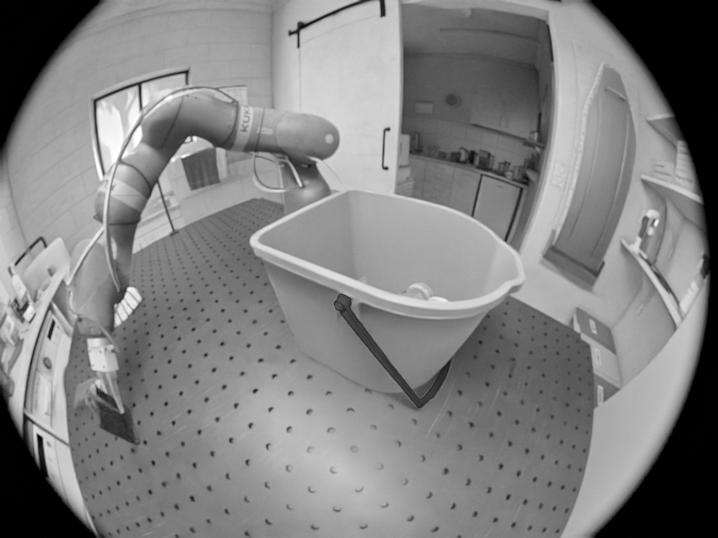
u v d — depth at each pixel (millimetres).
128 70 395
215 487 167
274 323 475
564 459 125
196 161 1180
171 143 306
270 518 144
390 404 323
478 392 316
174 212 1006
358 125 1103
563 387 259
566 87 273
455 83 1966
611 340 413
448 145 2629
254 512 147
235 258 703
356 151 1214
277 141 460
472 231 330
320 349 344
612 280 443
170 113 232
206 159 1239
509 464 179
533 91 1257
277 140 457
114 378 206
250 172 1744
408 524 137
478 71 1617
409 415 301
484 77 1623
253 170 547
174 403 277
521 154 1913
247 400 318
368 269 548
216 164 1324
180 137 305
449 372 363
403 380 238
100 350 192
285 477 211
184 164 1116
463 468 202
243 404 310
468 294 349
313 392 343
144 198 288
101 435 130
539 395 270
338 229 446
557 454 144
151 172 289
